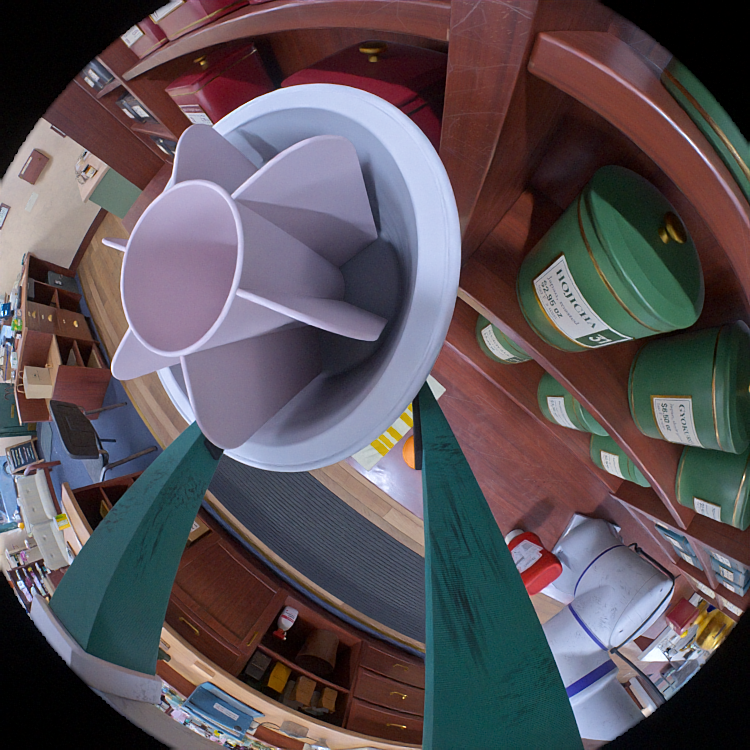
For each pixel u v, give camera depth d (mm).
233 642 750
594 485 494
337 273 174
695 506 181
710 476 161
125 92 205
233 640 761
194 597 843
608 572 313
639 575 251
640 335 145
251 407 100
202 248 94
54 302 1299
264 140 89
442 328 69
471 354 505
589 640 226
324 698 716
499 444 518
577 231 138
